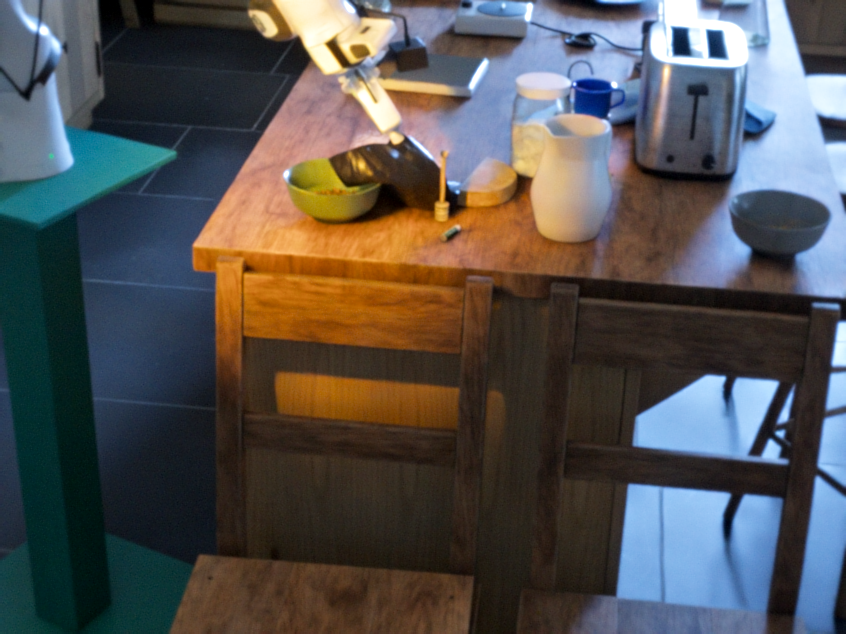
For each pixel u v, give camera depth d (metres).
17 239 2.416
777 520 3.168
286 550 2.407
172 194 4.621
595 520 2.304
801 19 5.674
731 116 2.351
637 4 3.307
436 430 2.155
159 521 3.106
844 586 2.859
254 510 2.378
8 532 3.059
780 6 3.323
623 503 2.284
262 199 2.294
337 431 2.168
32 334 2.492
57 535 2.677
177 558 2.997
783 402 2.996
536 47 3.010
